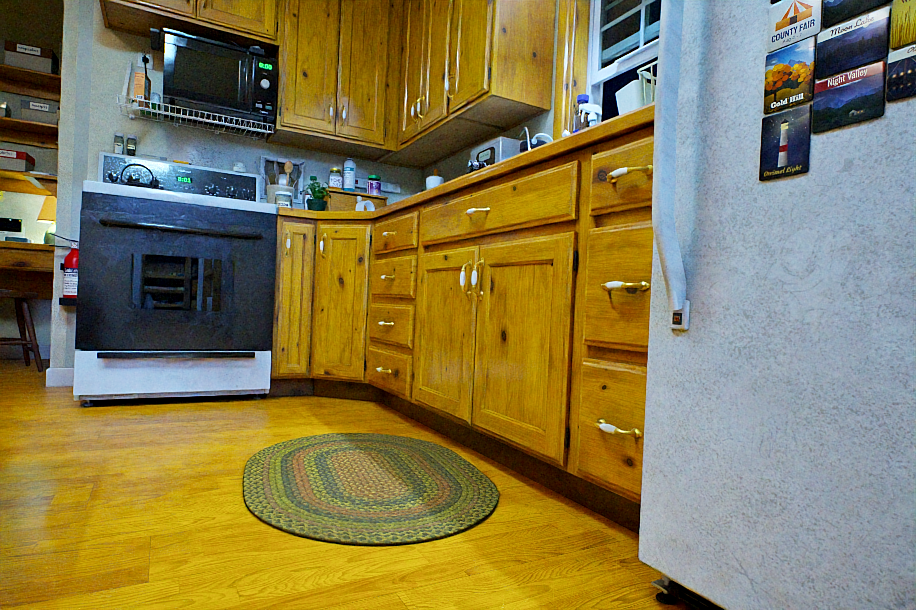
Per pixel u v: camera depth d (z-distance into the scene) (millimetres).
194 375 2361
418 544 1092
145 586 892
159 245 2278
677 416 854
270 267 2494
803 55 702
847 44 657
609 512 1270
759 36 759
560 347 1301
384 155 3274
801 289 696
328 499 1294
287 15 2815
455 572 985
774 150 730
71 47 2650
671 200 827
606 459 1155
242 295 2440
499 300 1560
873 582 616
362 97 3022
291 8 2819
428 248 2021
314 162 3224
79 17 2662
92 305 2173
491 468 1629
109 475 1417
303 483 1401
